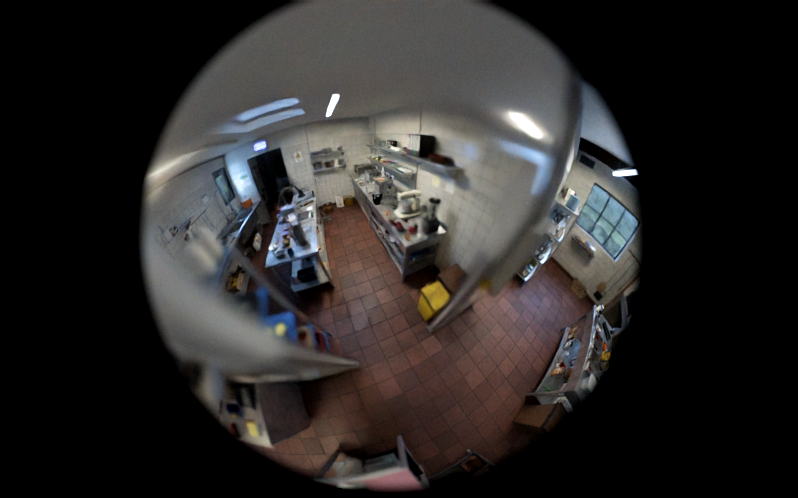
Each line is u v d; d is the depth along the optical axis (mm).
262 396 427
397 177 2848
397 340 1626
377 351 1507
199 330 87
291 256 1556
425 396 1036
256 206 2805
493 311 1810
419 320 1837
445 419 763
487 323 1678
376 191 2787
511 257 799
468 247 1650
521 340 1332
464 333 1623
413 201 2197
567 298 1568
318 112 92
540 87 99
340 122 2989
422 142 1548
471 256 1636
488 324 1663
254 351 209
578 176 1351
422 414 856
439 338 1614
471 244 1592
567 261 1994
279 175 6158
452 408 863
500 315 1734
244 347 183
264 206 3264
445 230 1960
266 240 3096
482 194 1265
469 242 1616
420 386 1142
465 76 79
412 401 999
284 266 2495
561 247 2149
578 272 1669
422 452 435
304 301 1984
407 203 2251
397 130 2255
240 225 2327
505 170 946
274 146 2545
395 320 1846
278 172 6038
